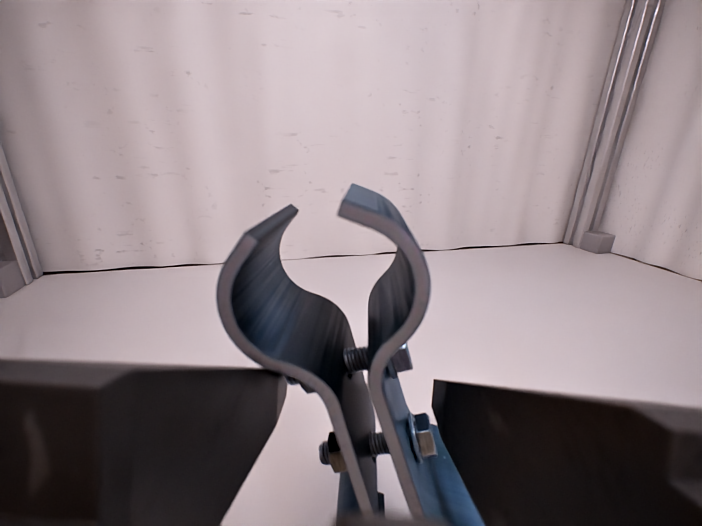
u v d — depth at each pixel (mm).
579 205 692
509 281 516
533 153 646
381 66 521
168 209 512
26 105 427
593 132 651
